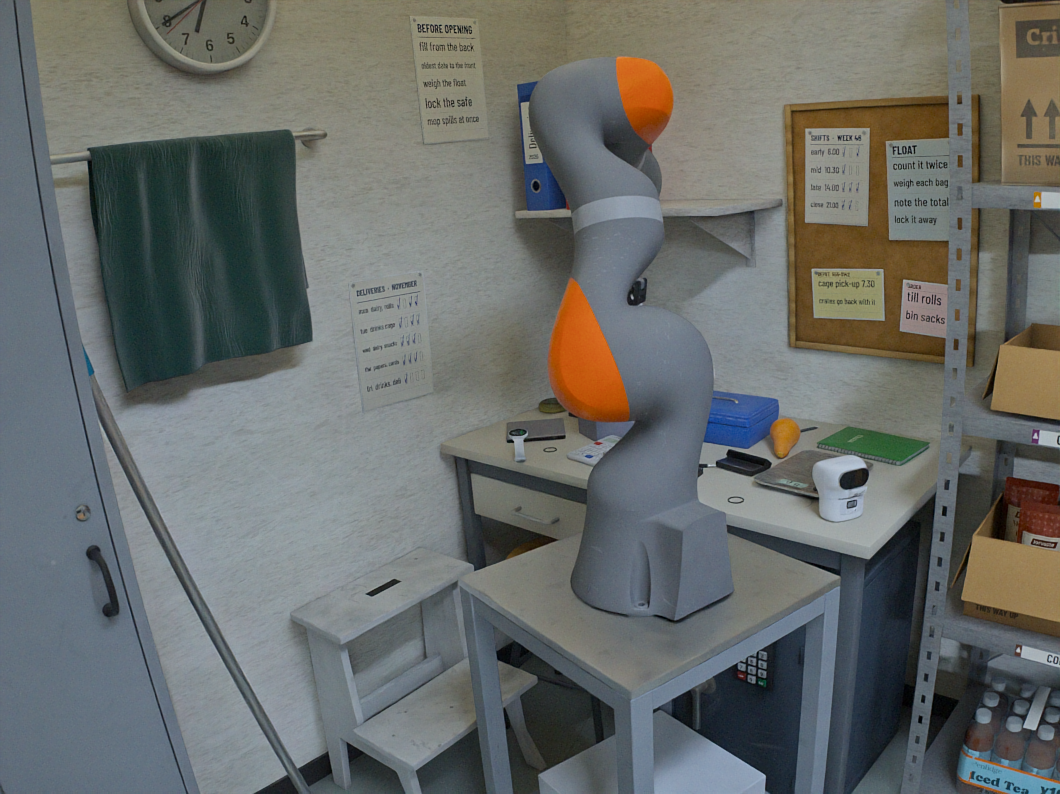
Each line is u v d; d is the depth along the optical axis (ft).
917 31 5.395
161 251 4.838
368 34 5.969
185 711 5.694
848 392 6.556
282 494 6.064
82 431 3.523
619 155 4.594
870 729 5.945
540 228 7.587
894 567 5.679
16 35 3.031
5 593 3.348
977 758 5.004
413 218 6.551
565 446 6.676
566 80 4.103
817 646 4.417
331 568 6.473
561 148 4.120
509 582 4.620
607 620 4.151
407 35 6.218
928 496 5.274
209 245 5.124
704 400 4.076
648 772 3.760
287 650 6.272
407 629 7.133
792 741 5.524
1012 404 4.333
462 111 6.720
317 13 5.635
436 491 7.151
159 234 4.820
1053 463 5.562
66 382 3.440
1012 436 4.317
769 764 5.716
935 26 5.300
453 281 6.946
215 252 5.161
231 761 6.019
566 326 4.018
